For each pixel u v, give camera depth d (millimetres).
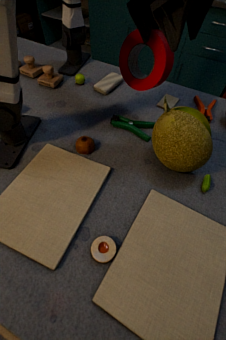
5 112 404
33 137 538
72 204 411
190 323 302
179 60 1928
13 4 289
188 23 355
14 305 313
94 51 2278
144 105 654
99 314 312
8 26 299
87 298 324
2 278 334
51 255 350
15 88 382
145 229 388
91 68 784
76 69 753
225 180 486
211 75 1897
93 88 699
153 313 307
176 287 330
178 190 460
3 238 363
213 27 1618
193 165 417
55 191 428
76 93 674
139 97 681
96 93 681
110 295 318
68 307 315
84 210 405
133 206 429
